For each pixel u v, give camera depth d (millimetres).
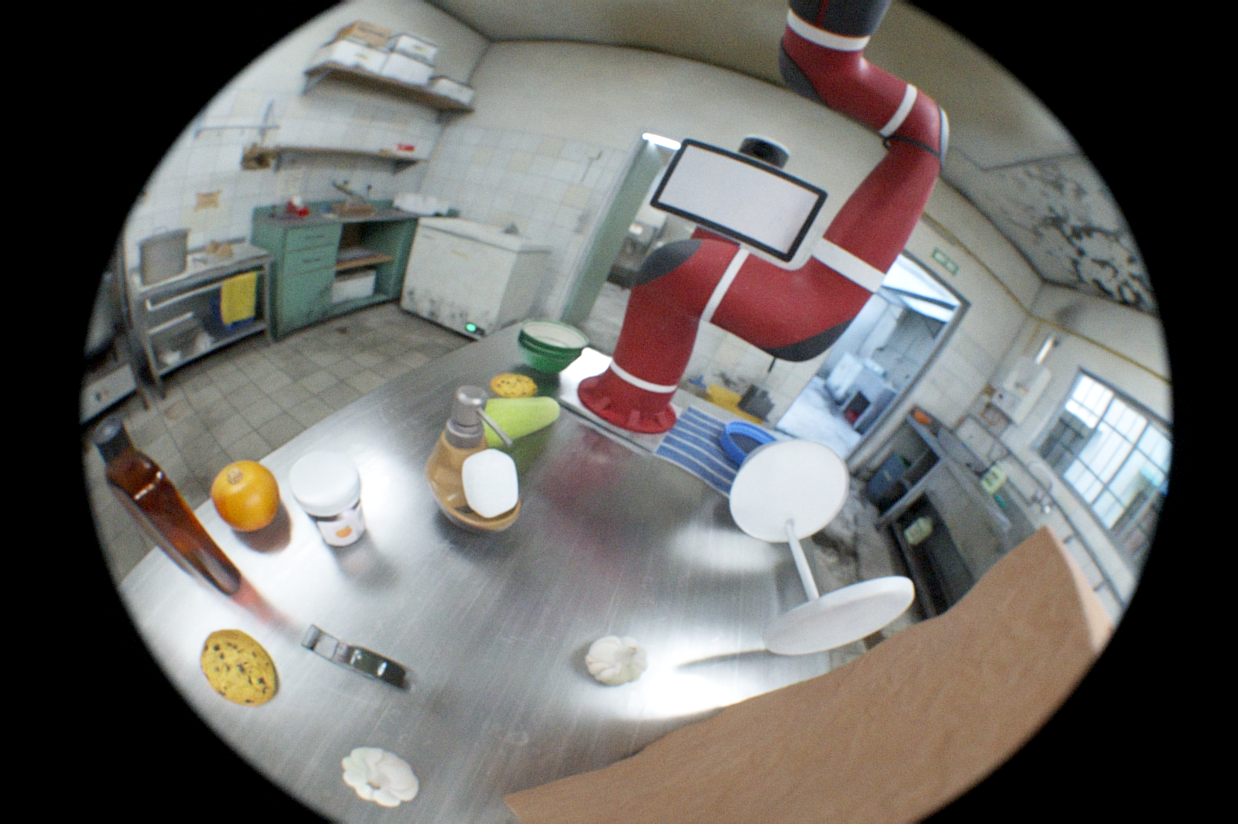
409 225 2088
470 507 346
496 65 1646
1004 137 553
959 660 68
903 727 57
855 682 134
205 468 725
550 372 722
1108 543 506
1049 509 1101
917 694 71
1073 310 1119
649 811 75
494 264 2063
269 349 1419
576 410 654
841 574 1676
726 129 1785
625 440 642
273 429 1075
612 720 230
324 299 1718
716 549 485
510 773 151
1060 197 546
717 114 1727
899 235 307
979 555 1193
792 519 534
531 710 217
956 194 1480
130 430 478
